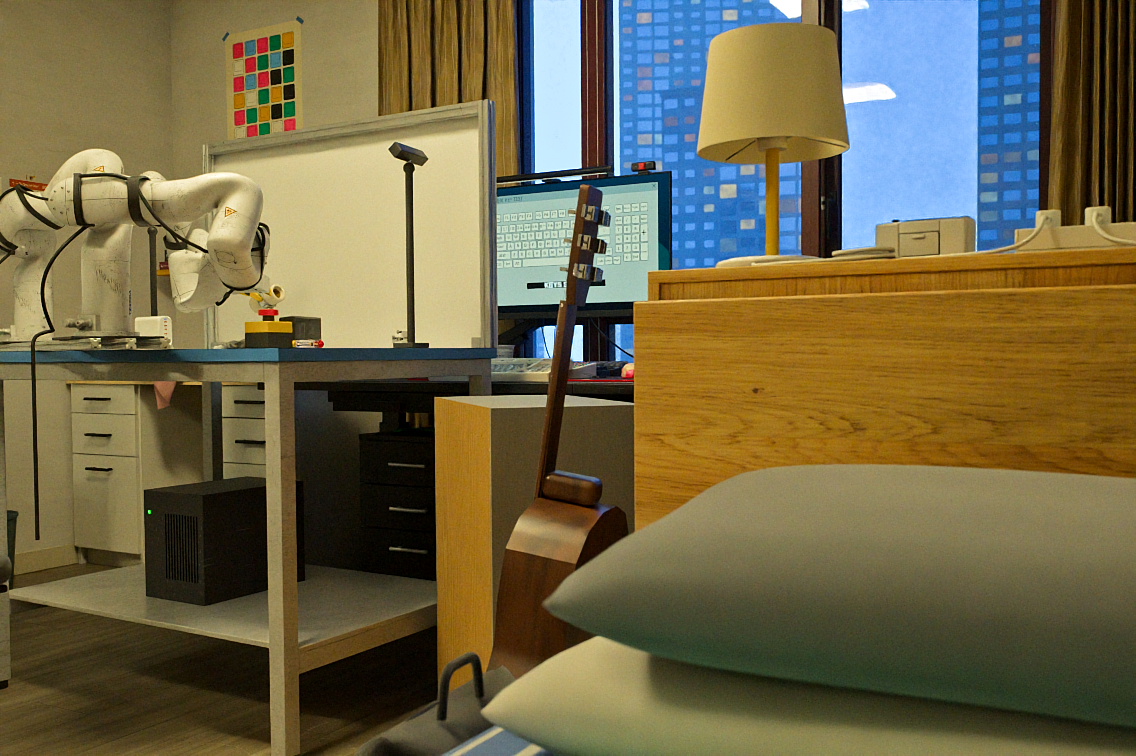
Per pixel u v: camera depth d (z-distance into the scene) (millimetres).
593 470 1953
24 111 4044
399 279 2854
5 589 1898
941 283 1189
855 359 1189
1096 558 672
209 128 4539
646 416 1316
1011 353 1111
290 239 3058
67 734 2317
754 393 1248
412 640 3057
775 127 1330
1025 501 779
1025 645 657
